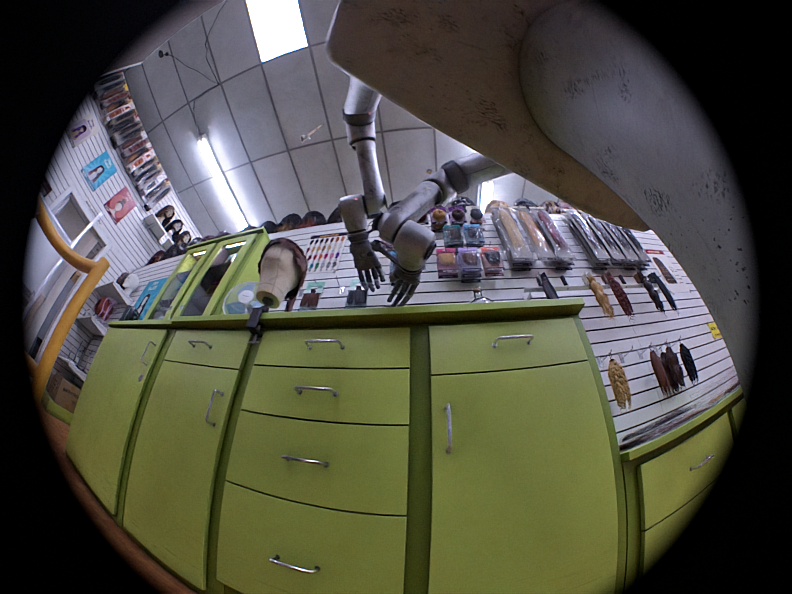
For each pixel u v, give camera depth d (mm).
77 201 1215
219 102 2014
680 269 1152
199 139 2304
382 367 610
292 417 550
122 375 675
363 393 573
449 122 189
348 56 143
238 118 2242
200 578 249
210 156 2518
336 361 636
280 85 1998
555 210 1797
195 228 3527
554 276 1288
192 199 3105
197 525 354
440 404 533
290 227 2188
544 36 88
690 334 839
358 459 475
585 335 591
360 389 580
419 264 531
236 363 665
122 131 1506
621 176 90
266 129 2419
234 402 605
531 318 657
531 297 1220
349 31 124
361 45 135
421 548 351
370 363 621
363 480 445
